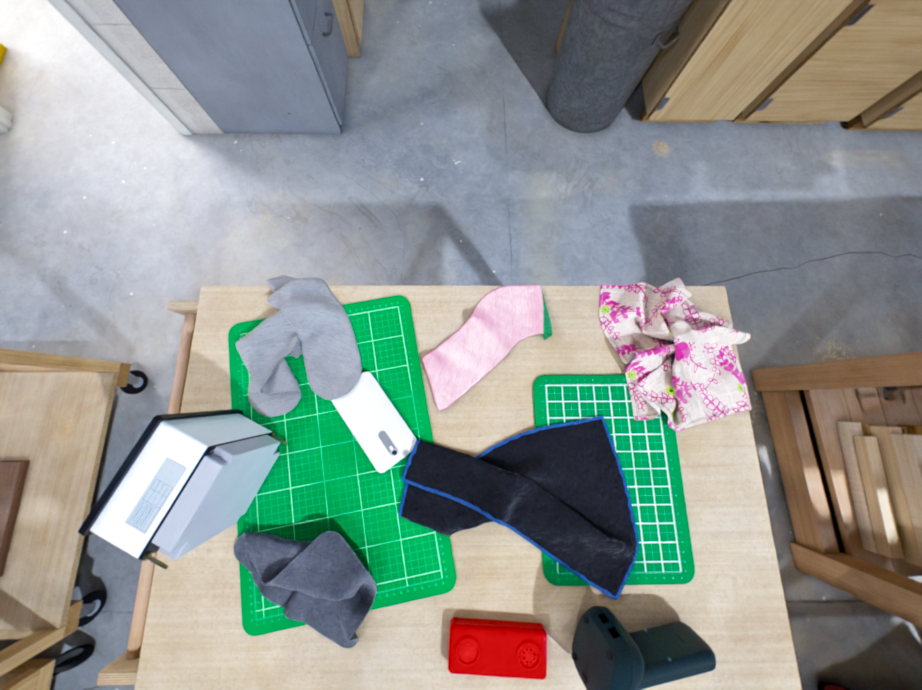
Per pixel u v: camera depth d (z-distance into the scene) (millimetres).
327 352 479
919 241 1456
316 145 1512
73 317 1324
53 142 1494
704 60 1226
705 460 460
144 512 316
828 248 1442
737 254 1429
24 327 1313
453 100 1577
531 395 475
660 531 438
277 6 1035
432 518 423
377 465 442
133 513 315
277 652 404
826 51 1196
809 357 1337
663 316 483
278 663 402
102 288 1352
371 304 498
